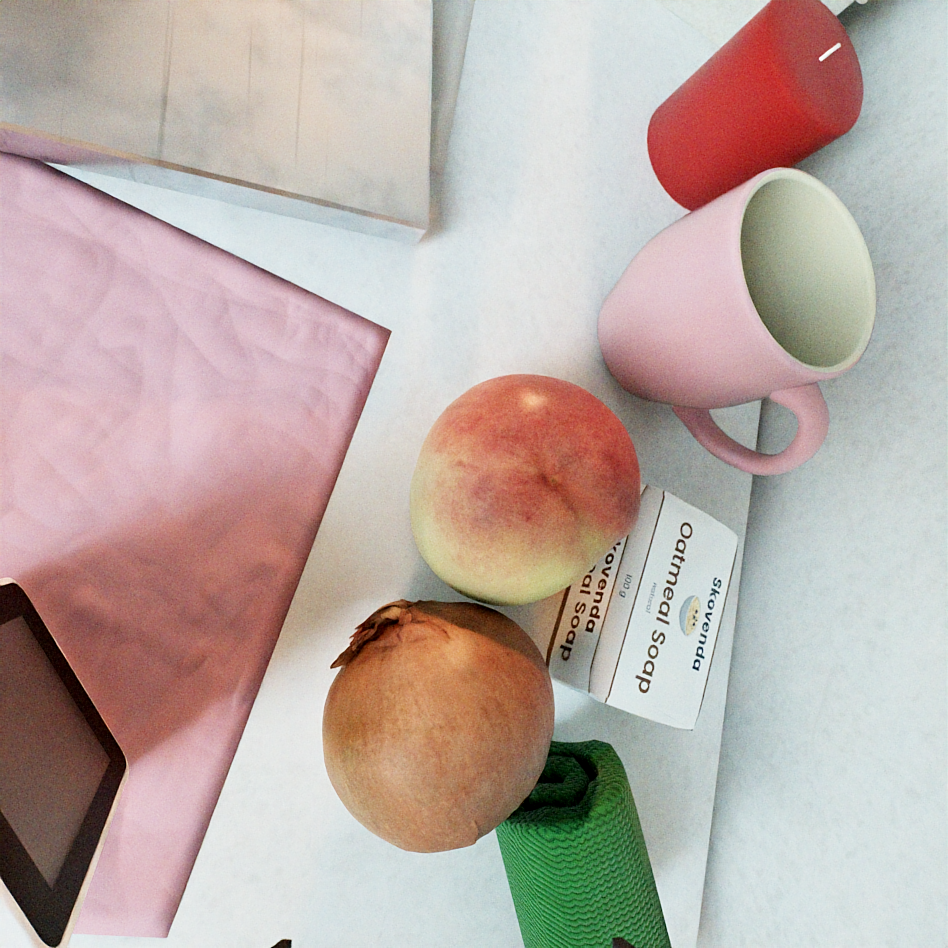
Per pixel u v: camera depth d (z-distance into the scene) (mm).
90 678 173
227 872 182
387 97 221
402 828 147
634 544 226
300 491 205
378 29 222
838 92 252
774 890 255
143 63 184
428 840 147
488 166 257
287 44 206
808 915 240
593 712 248
